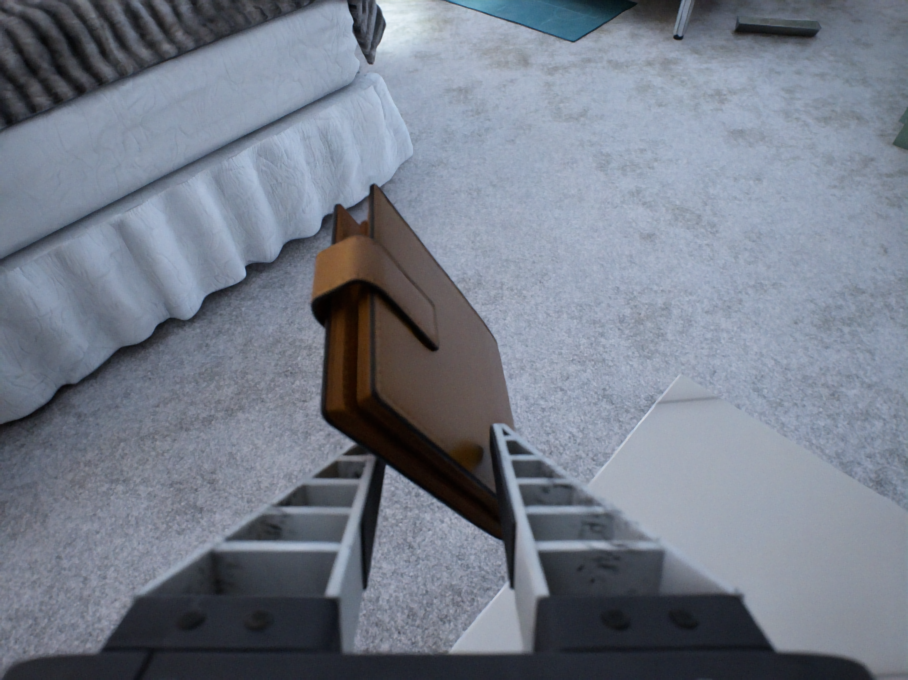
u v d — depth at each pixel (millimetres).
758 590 411
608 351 1452
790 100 2216
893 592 406
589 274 1632
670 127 2114
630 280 1611
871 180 1874
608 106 2224
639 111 2193
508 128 2143
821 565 420
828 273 1604
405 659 81
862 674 80
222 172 1414
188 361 1476
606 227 1761
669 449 486
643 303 1554
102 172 1229
